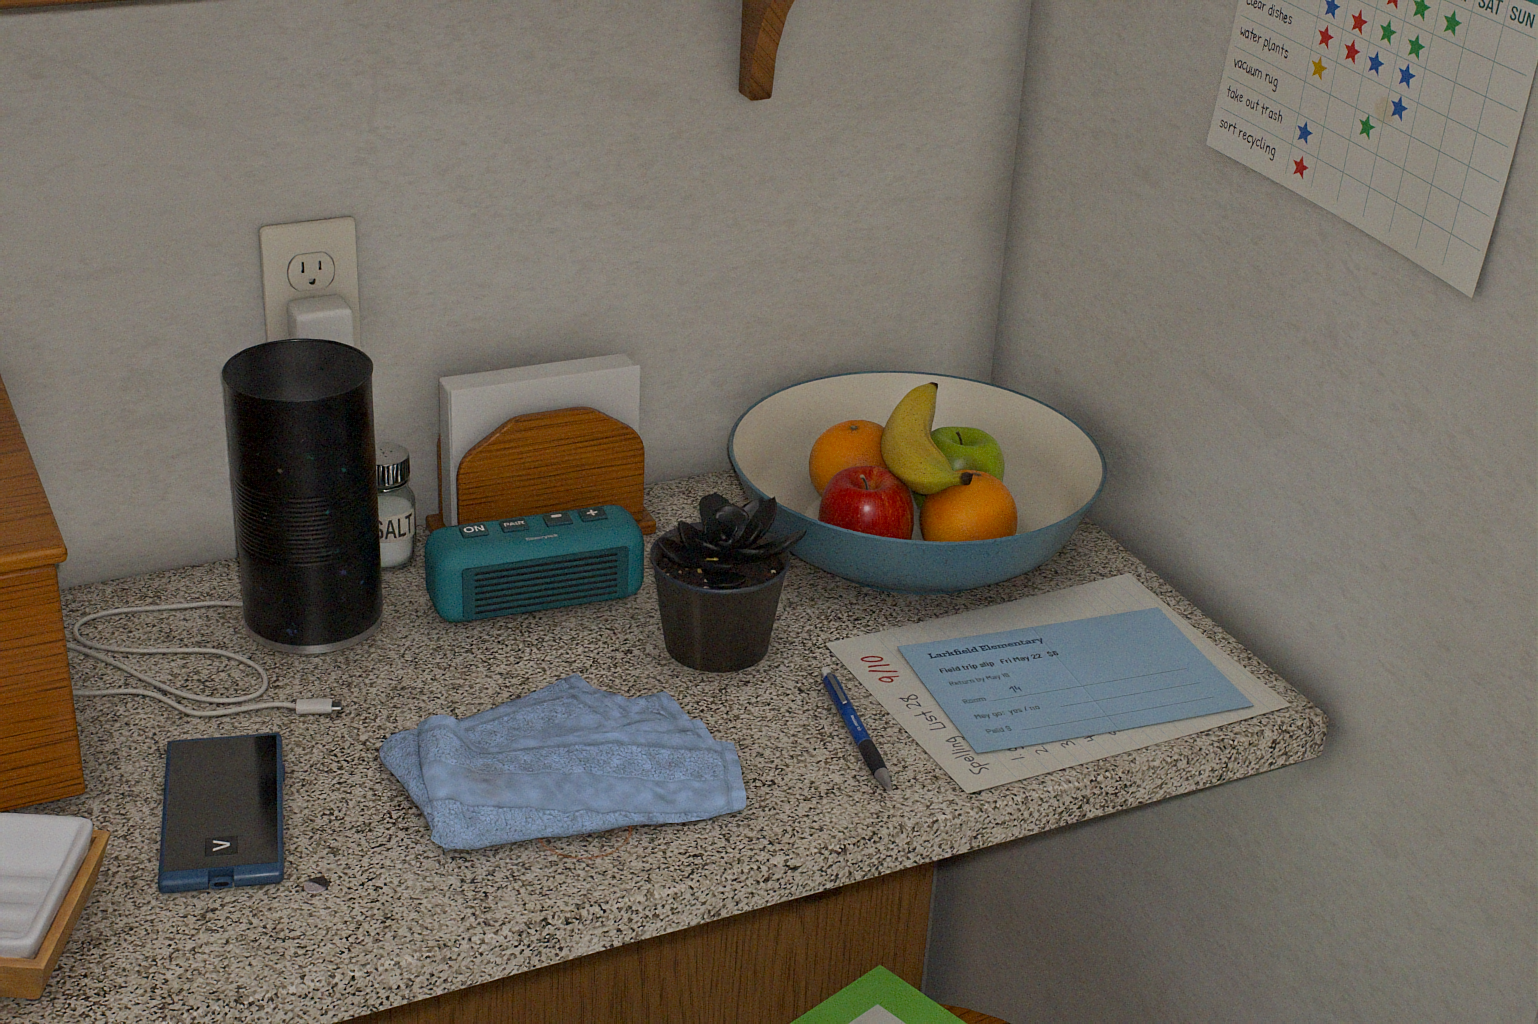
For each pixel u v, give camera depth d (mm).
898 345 1825
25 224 1452
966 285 1827
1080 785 1430
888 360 1827
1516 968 1403
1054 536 1590
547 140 1593
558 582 1564
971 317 1845
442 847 1333
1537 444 1304
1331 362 1465
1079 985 1930
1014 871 2004
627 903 1299
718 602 1483
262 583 1496
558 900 1293
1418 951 1490
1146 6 1586
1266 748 1496
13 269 1462
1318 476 1499
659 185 1652
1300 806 1585
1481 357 1335
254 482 1457
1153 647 1578
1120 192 1657
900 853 1382
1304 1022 1627
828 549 1579
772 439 1743
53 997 1198
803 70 1661
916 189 1759
